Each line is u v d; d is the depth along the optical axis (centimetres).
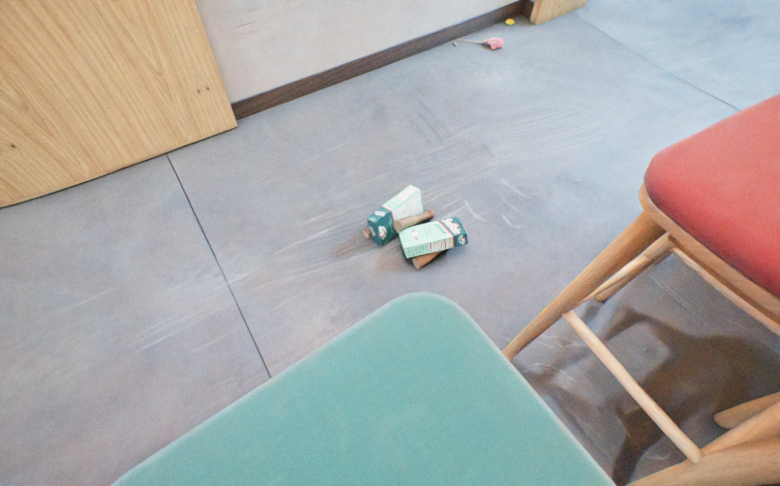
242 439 31.9
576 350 105.8
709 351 106.4
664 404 99.2
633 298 113.9
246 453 31.2
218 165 138.8
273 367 102.5
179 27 116.3
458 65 170.4
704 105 157.5
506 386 34.4
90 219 126.1
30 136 117.2
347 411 32.8
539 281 116.4
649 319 110.7
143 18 110.6
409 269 117.9
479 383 34.3
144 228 124.6
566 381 101.5
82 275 115.8
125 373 101.4
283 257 119.6
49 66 108.4
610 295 108.4
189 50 121.8
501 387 34.3
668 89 162.8
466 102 157.9
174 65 122.5
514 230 125.8
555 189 134.8
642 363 104.3
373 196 132.4
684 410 98.6
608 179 137.4
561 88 162.9
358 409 32.9
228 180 135.3
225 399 98.3
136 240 122.2
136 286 114.1
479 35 182.2
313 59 150.5
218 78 132.1
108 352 104.2
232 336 106.7
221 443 31.8
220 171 137.3
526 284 115.8
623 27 186.1
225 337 106.5
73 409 97.3
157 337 106.3
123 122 126.3
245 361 103.2
